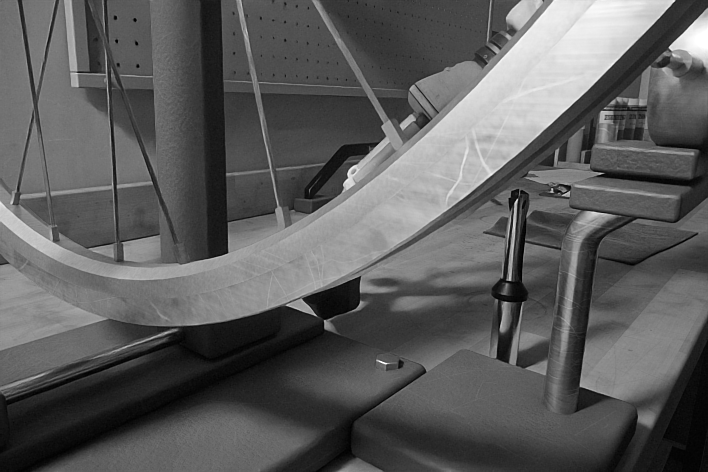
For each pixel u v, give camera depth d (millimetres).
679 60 160
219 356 334
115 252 265
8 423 241
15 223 315
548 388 309
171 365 321
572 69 114
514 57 122
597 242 284
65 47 631
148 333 391
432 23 1174
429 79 436
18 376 327
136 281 237
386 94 1084
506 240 381
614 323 495
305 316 398
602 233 280
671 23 121
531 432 289
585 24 111
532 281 603
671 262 695
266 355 355
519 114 122
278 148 913
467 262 666
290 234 176
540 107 119
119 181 709
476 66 429
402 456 275
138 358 328
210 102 296
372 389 326
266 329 354
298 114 936
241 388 322
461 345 440
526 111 121
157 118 322
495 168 127
